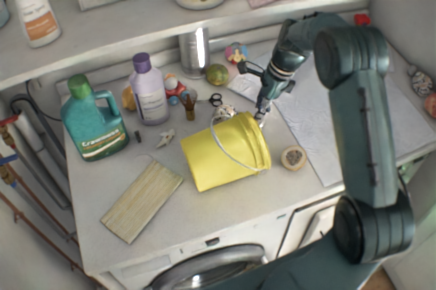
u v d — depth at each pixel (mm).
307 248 565
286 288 449
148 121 1132
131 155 1087
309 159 1056
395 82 1249
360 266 466
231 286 534
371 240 421
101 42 673
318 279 459
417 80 1191
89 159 1061
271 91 759
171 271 1137
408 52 1297
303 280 460
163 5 741
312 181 1015
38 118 1222
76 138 975
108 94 956
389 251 433
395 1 1261
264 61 1313
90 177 1044
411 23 1221
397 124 1124
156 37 693
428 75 1228
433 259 1285
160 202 981
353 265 467
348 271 463
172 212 973
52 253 1246
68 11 755
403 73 1279
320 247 487
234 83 1247
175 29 693
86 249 910
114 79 1284
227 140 908
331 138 1097
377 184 427
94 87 1270
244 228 1078
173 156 1081
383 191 434
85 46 668
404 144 1075
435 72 1185
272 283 461
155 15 718
